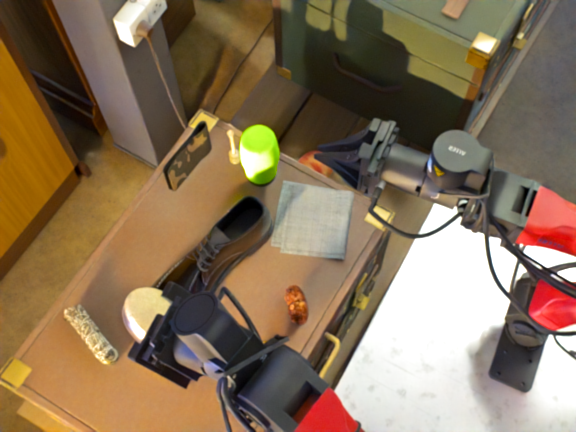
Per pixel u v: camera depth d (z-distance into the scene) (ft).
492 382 4.556
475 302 4.737
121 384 4.701
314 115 6.702
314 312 4.856
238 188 5.186
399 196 6.402
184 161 5.047
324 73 6.438
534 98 7.803
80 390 4.692
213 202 5.149
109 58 6.047
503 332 4.633
